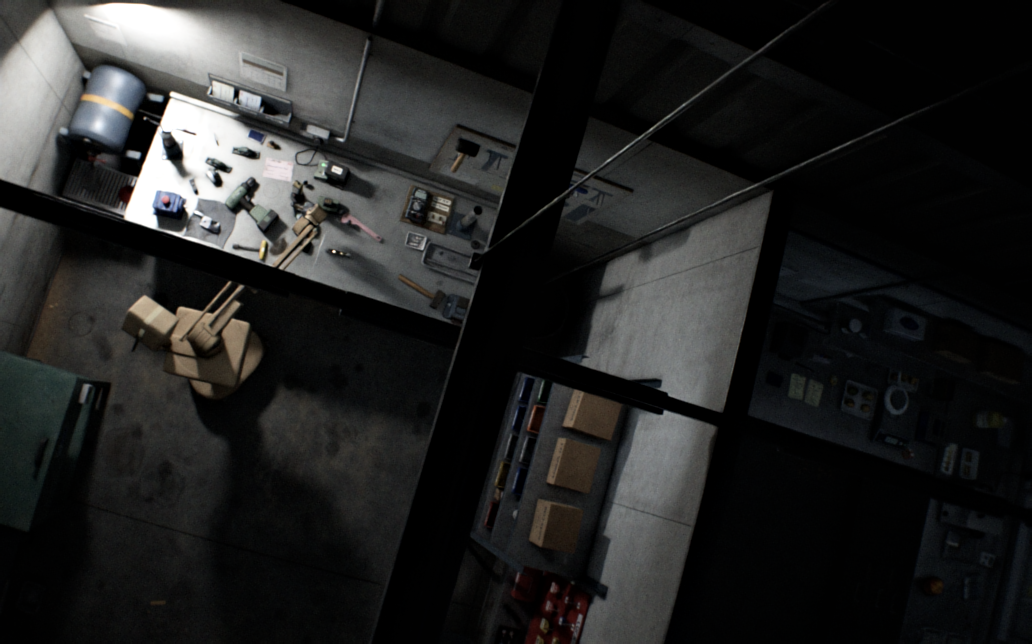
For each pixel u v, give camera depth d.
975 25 2.027
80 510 4.634
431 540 1.919
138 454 4.758
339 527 5.035
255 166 4.235
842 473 6.039
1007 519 5.260
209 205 4.150
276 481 4.962
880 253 3.632
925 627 5.076
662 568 3.189
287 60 3.360
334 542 5.018
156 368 4.836
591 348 4.830
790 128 2.889
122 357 4.787
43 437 3.793
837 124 2.754
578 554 3.876
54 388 3.830
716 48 2.223
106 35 3.554
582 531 3.893
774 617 5.773
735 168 3.279
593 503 3.921
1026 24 1.933
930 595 5.108
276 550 4.919
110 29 3.473
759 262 3.242
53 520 4.585
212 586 4.796
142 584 4.687
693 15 2.142
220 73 3.694
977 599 5.213
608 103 3.171
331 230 4.311
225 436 4.907
